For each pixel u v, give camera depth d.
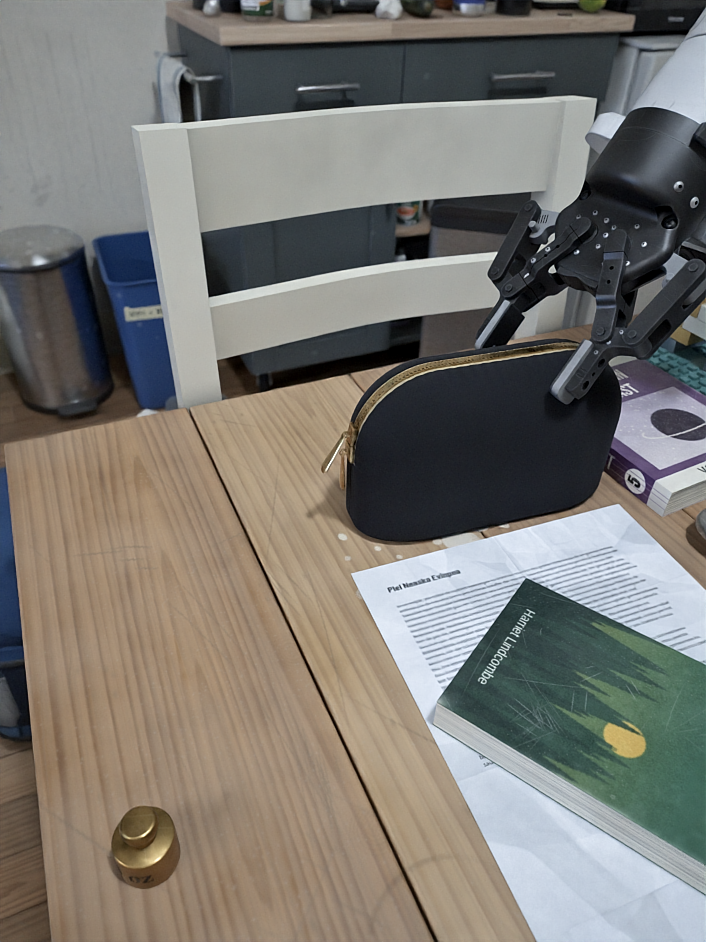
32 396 1.869
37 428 1.844
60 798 0.338
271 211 0.581
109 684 0.388
